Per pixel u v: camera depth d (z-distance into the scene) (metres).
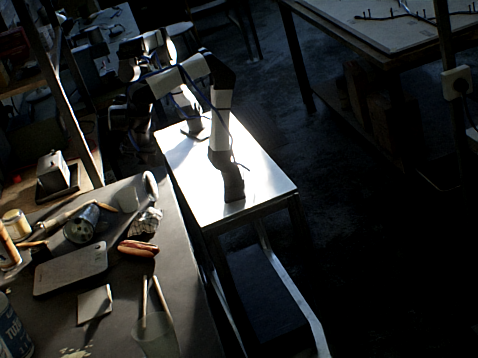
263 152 2.335
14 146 2.819
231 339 2.863
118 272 1.890
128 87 1.997
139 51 2.131
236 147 2.431
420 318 2.661
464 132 2.116
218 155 2.086
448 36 1.968
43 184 2.479
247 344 2.235
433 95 3.976
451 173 3.013
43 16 3.535
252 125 4.736
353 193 3.605
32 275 2.007
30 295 1.913
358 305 2.828
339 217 3.442
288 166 4.075
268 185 2.122
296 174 3.960
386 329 2.661
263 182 2.148
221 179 2.246
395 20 3.181
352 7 3.556
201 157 2.439
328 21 3.506
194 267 1.807
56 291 1.893
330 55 5.562
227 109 2.046
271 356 2.445
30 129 2.805
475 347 2.455
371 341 2.627
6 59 2.506
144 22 8.318
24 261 2.095
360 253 3.133
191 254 1.866
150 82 1.942
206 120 2.734
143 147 2.032
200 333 1.564
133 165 4.296
